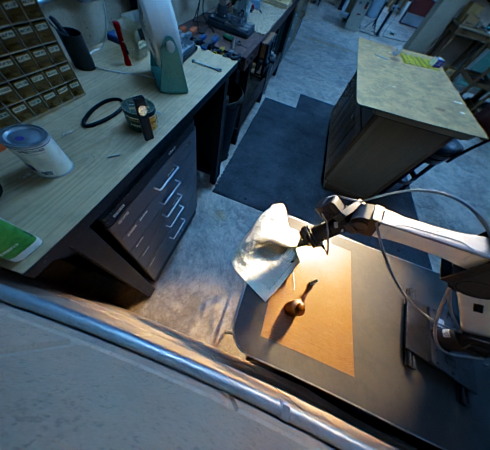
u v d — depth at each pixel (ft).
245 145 7.963
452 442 1.767
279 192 6.869
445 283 2.615
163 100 2.662
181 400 0.573
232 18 4.936
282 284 2.221
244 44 4.909
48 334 0.688
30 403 0.335
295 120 9.726
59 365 0.494
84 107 2.294
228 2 6.395
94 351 0.686
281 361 1.827
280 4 7.172
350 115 6.860
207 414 0.558
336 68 14.623
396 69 6.369
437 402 1.898
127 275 2.906
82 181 1.761
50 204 1.596
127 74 2.835
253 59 5.172
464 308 1.633
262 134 8.590
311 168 7.904
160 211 3.178
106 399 0.423
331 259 2.509
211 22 5.083
